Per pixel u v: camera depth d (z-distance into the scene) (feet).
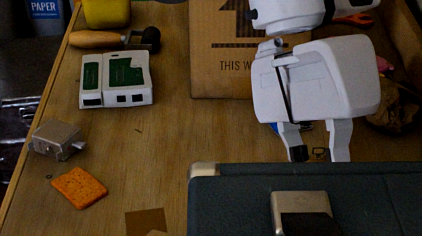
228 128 3.005
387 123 2.881
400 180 1.207
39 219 2.526
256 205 1.155
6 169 7.033
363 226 1.110
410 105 2.898
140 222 2.506
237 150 2.869
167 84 3.321
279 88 2.200
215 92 3.183
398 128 2.876
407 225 1.111
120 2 3.700
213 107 3.147
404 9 3.488
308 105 2.029
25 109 6.574
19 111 6.581
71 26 3.859
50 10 8.537
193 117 3.080
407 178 1.212
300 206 1.114
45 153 2.842
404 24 3.410
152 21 3.903
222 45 3.026
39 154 2.859
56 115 3.104
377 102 1.852
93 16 3.746
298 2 1.988
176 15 3.966
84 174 2.718
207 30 2.980
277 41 2.308
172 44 3.667
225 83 3.152
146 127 3.017
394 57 3.524
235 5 2.904
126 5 3.729
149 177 2.725
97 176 2.733
